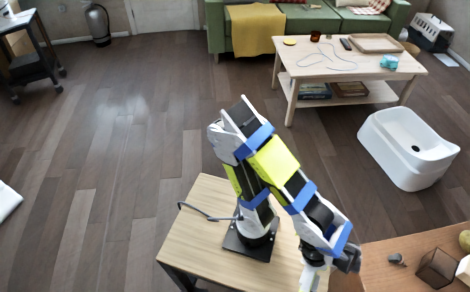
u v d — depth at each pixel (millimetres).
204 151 1694
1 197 1350
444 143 1489
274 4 2363
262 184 579
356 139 1789
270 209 629
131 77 2276
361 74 1559
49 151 1672
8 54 1945
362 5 2400
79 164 1603
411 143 1672
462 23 2529
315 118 1932
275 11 2221
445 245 751
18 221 1314
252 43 2224
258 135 442
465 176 1575
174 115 1932
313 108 2012
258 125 456
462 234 729
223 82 2233
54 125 1848
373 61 1655
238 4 2344
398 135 1718
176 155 1667
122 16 2695
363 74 1561
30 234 1269
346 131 1842
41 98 2080
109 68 2385
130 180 1529
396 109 1715
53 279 1124
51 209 1378
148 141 1747
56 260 1187
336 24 2222
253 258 701
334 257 435
